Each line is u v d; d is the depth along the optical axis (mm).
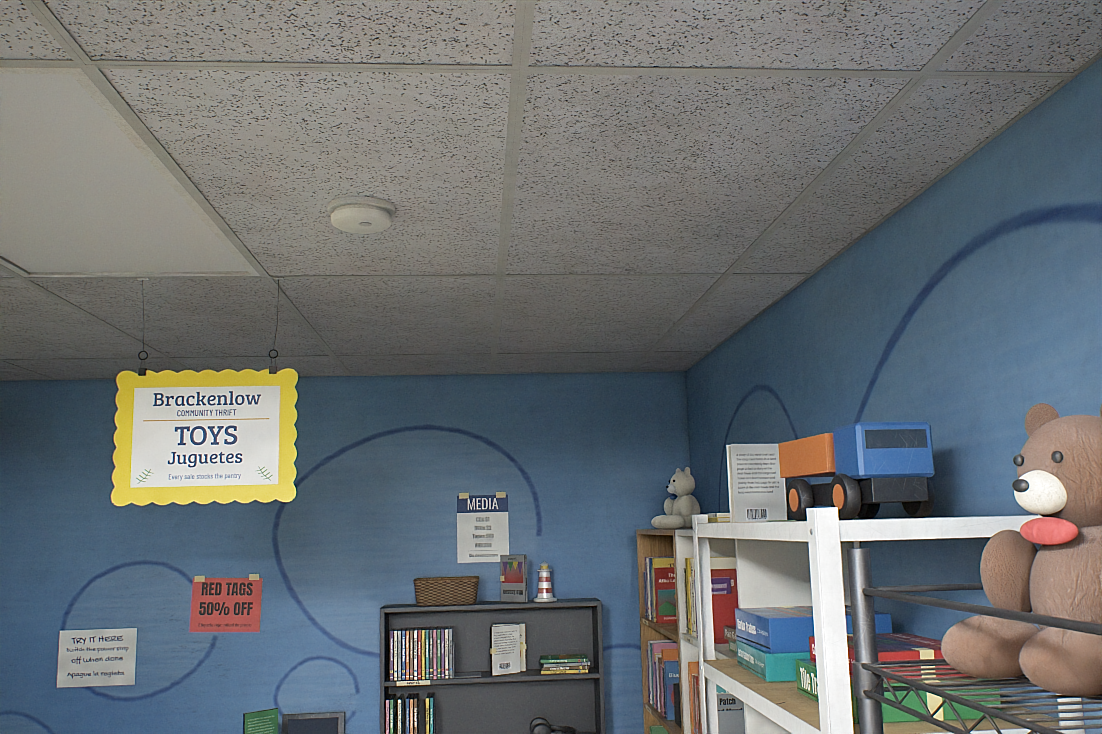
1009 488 1740
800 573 2455
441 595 4003
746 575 2443
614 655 4198
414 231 2248
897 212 2186
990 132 1759
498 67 1452
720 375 3789
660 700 3628
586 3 1287
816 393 2722
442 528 4224
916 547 2113
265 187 1937
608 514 4291
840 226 2299
